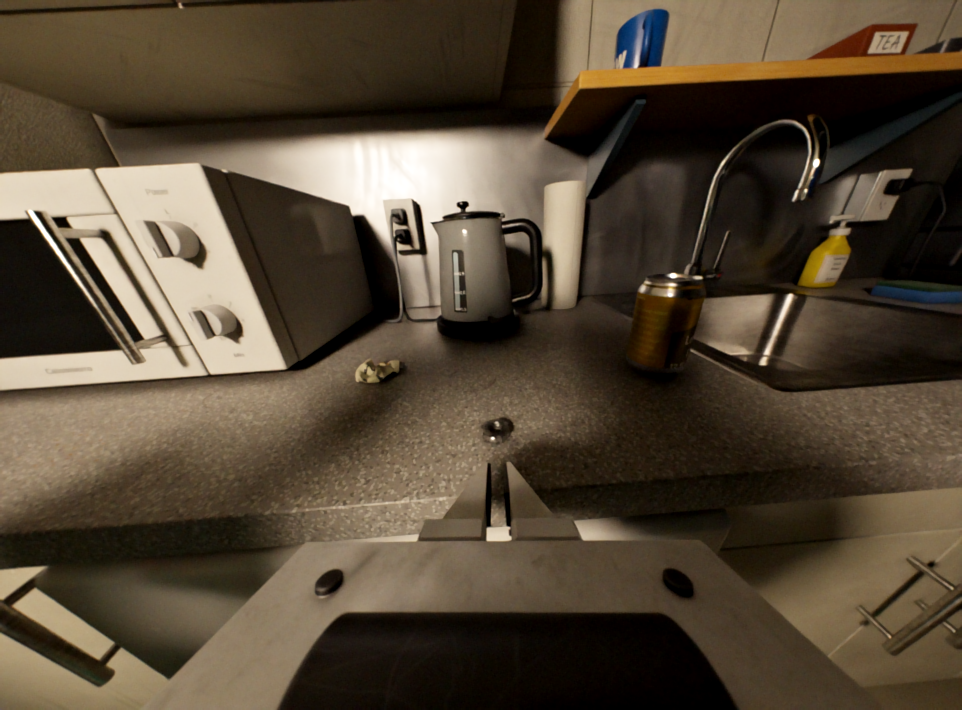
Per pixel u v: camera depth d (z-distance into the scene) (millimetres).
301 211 421
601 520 220
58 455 250
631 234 693
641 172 636
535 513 100
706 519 217
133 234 290
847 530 297
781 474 191
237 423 281
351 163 601
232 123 562
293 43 371
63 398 357
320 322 450
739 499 201
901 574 346
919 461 193
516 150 606
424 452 226
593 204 660
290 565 69
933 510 289
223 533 188
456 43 390
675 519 218
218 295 321
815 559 319
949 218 610
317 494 193
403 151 596
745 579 331
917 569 342
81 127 533
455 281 457
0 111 441
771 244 722
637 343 314
